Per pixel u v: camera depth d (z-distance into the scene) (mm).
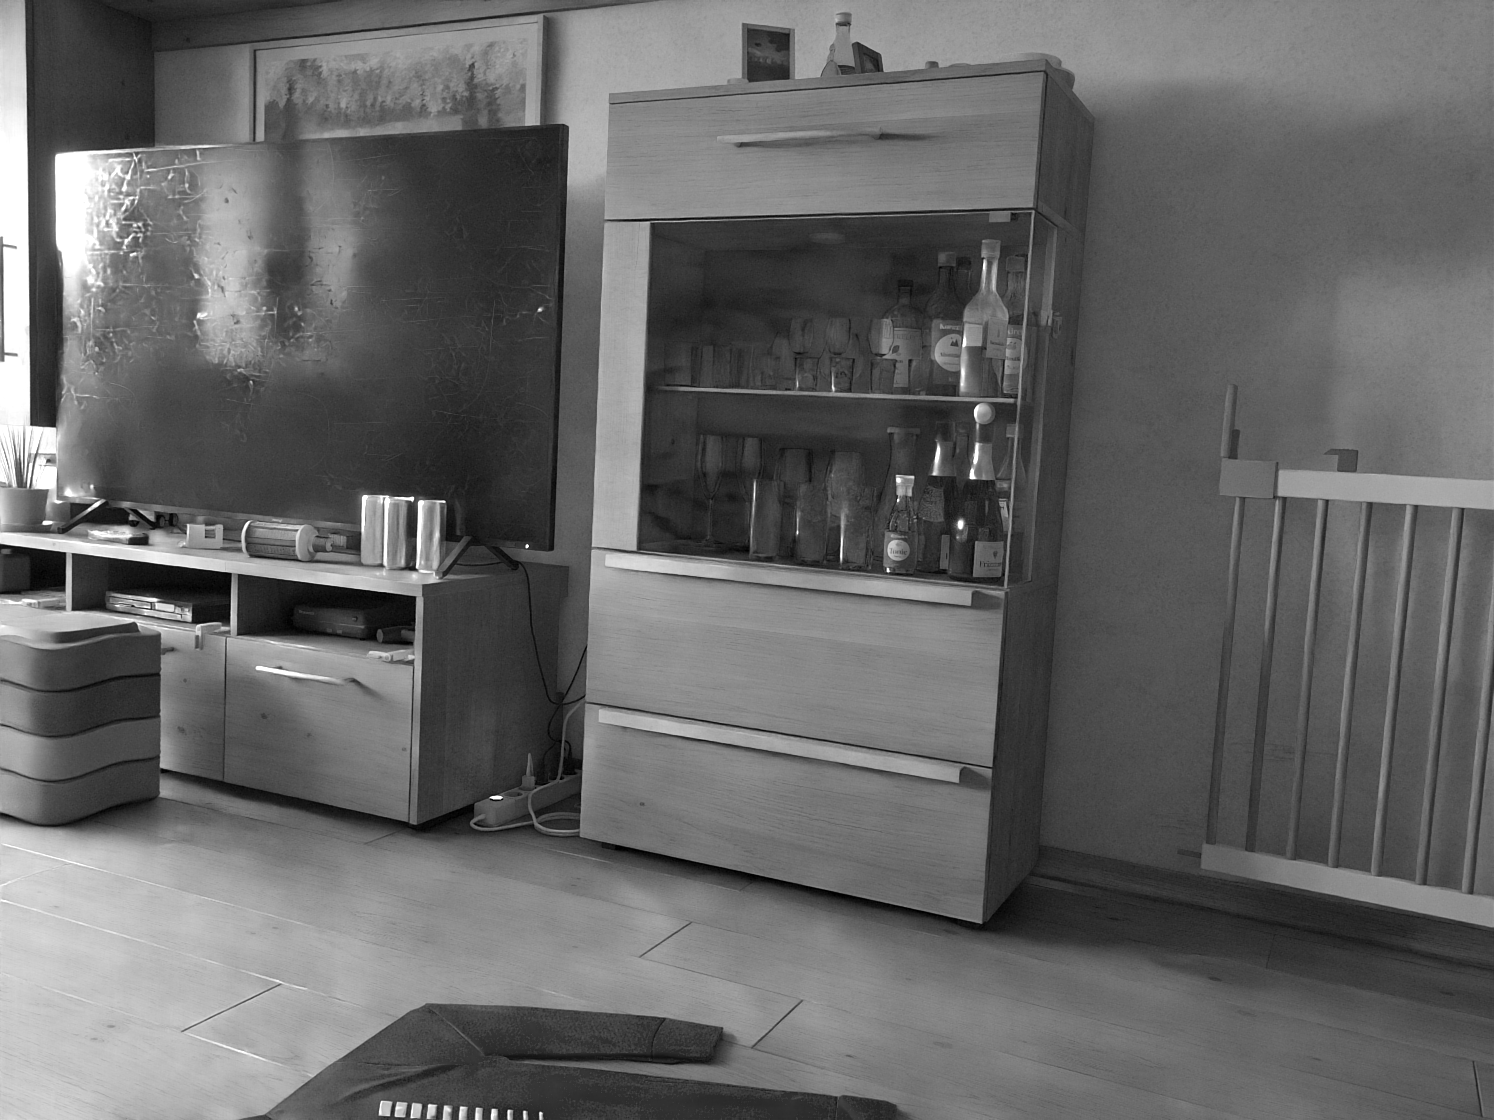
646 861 2464
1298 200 2240
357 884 2271
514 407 2601
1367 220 2197
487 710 2696
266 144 2842
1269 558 2295
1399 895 2092
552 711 2915
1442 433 2168
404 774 2529
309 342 2826
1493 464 2139
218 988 1845
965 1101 1634
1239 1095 1693
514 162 2564
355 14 3084
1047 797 2494
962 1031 1826
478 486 2653
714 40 2702
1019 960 2088
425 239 2671
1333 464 2241
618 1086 1602
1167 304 2343
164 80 3392
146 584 3117
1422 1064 1814
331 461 2820
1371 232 2195
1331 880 2138
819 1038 1780
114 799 2603
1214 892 2362
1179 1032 1864
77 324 3138
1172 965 2104
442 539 2662
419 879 2309
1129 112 2352
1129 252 2366
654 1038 1736
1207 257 2309
